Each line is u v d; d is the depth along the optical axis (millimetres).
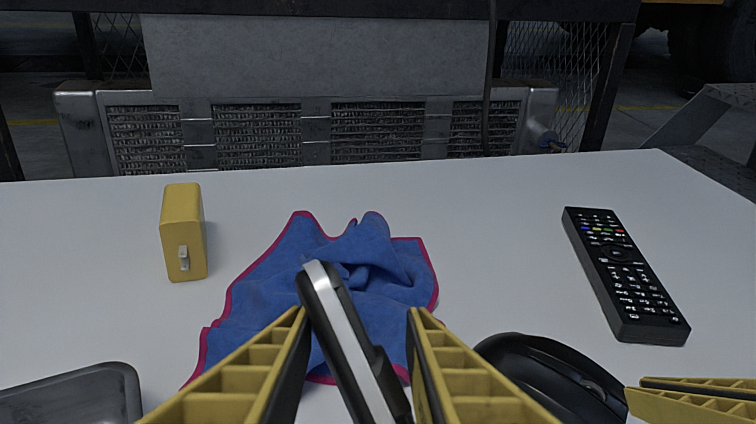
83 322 383
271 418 80
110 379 298
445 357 107
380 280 440
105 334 374
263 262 456
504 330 399
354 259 420
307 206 554
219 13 643
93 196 549
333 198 572
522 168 670
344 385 115
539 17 725
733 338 404
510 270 469
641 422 330
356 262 420
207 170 761
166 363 353
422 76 743
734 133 2994
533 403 82
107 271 438
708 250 516
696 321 419
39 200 536
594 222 514
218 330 345
